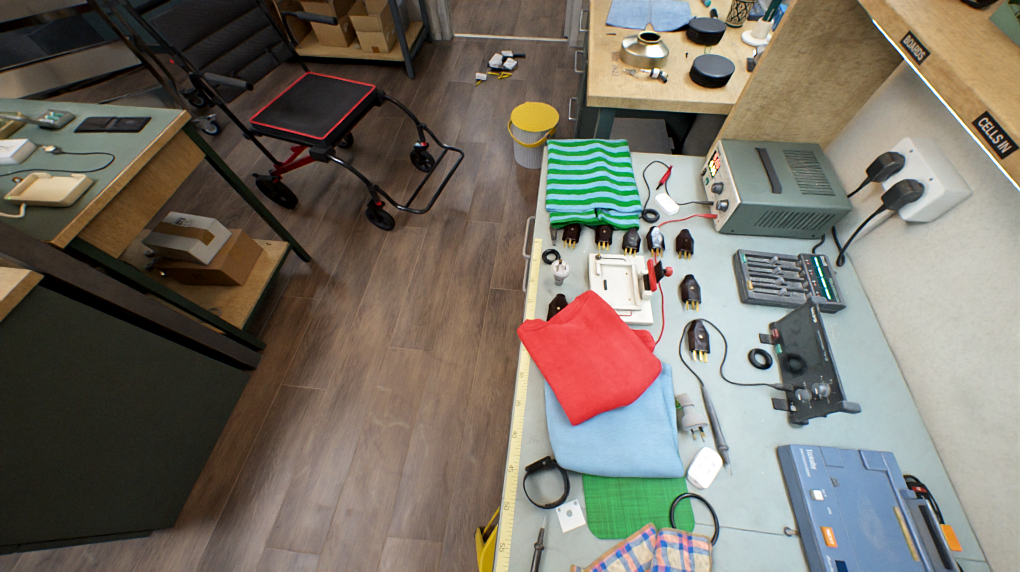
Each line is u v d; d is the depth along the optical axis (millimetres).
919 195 579
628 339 605
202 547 1118
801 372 553
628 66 898
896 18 395
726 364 616
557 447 517
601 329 626
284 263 1686
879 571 445
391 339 1481
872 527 469
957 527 493
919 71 364
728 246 749
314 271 1661
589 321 638
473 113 2294
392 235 1771
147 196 989
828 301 636
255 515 1161
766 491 516
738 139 823
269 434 1290
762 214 699
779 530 492
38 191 863
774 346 632
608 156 881
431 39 2746
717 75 815
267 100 2385
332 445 1270
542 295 690
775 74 695
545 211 804
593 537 489
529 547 484
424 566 1090
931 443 548
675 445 529
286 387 1379
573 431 547
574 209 793
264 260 1487
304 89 1591
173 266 1316
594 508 504
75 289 862
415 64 2611
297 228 1798
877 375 604
